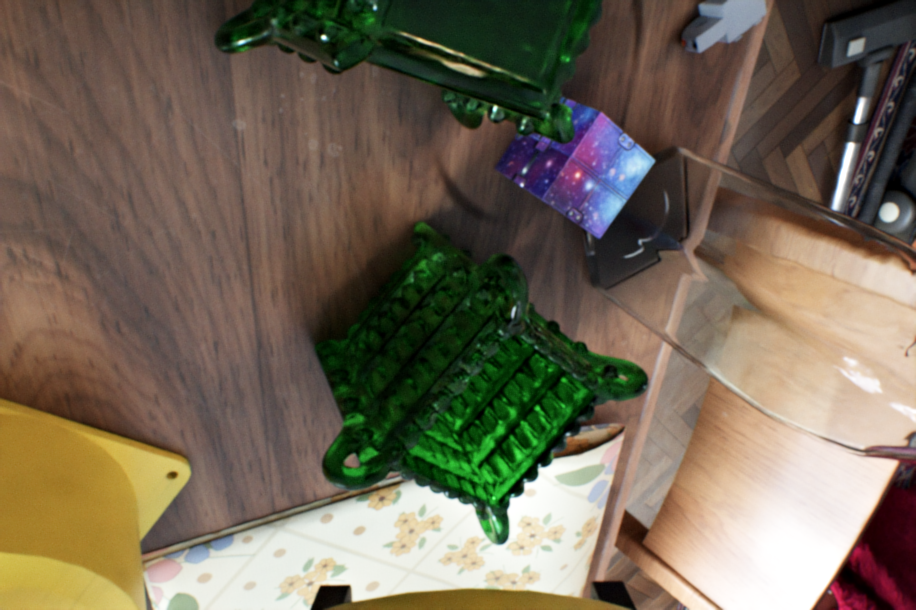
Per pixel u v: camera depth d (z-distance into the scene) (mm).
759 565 550
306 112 247
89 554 221
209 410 294
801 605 527
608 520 491
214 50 223
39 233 228
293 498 342
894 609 2121
